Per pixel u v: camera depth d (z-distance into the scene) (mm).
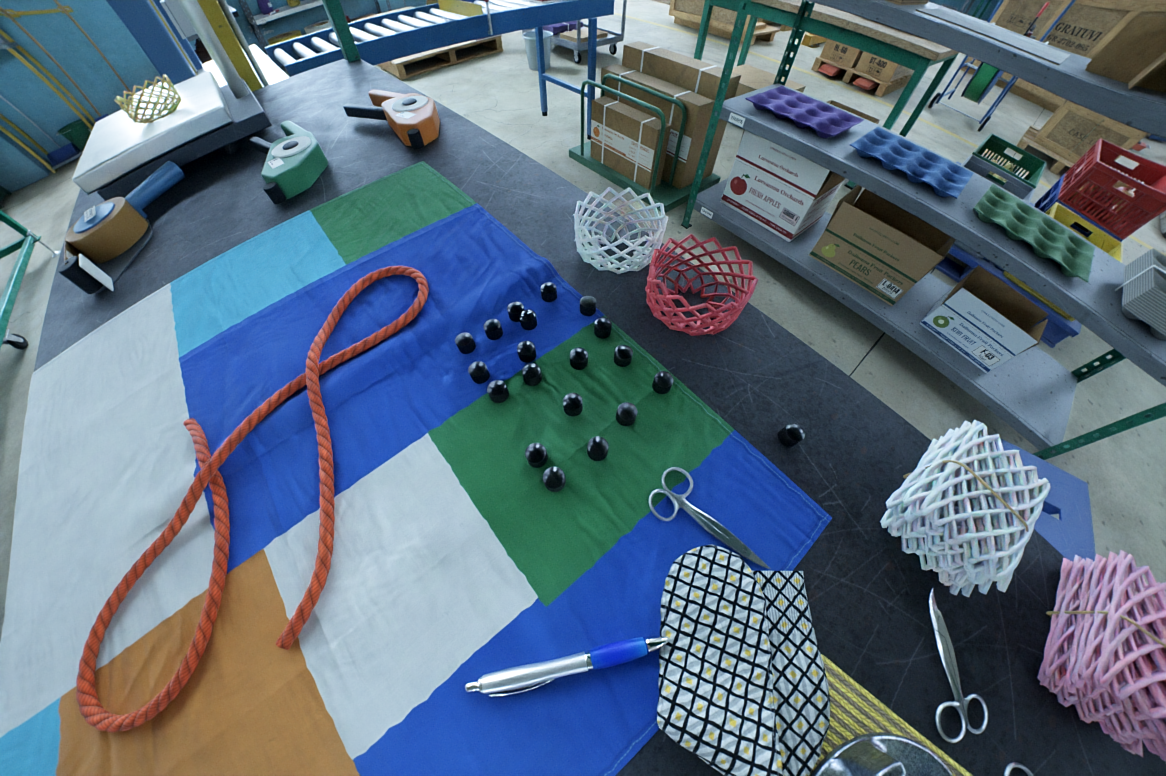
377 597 241
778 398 325
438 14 1567
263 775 182
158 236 479
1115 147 1380
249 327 373
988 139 1823
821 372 340
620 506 276
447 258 425
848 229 1267
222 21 705
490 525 269
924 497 235
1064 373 1150
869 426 310
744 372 340
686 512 273
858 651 222
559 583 249
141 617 224
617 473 290
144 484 279
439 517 270
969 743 187
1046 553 246
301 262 428
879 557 253
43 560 238
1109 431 836
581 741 201
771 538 262
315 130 638
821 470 290
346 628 231
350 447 301
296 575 248
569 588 247
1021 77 642
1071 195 1384
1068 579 228
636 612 239
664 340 360
